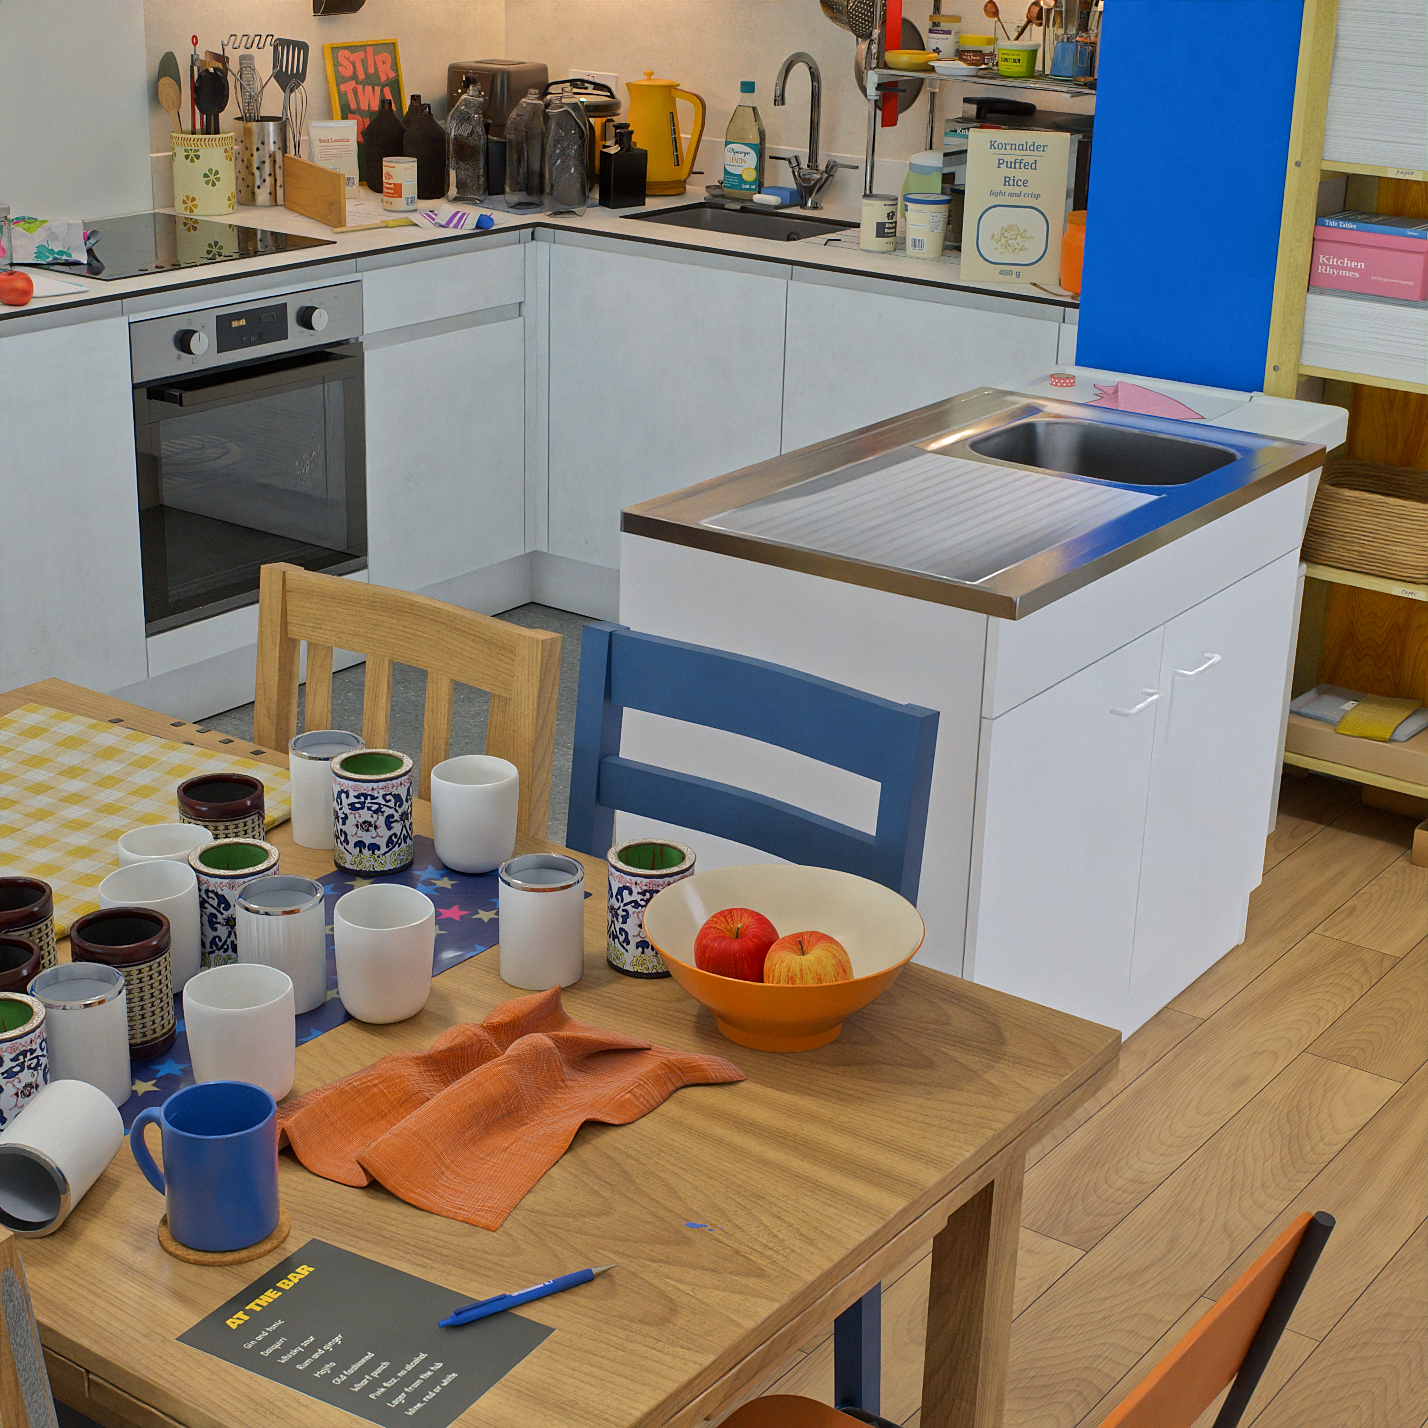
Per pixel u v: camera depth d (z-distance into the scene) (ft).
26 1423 4.827
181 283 14.366
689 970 6.421
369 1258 5.628
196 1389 5.140
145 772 8.282
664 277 16.461
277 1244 5.653
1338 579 13.976
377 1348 5.297
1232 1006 12.368
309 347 15.669
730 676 7.755
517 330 17.085
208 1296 5.463
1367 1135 11.173
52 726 8.621
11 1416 4.788
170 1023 6.519
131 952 6.339
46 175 16.068
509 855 7.701
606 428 17.119
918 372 15.470
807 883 7.033
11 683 14.088
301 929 6.664
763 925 6.698
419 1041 6.629
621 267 16.656
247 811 7.314
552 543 17.713
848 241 16.481
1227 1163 10.903
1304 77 13.227
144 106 16.607
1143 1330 9.665
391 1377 5.200
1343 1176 10.824
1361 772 14.240
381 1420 5.059
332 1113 6.117
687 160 18.155
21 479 13.809
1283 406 13.593
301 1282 5.525
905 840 7.371
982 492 11.051
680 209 17.789
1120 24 13.805
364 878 7.620
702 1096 6.391
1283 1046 11.974
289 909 6.627
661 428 16.827
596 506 17.368
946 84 17.224
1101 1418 9.119
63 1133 5.677
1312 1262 5.585
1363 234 13.356
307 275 15.359
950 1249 6.982
